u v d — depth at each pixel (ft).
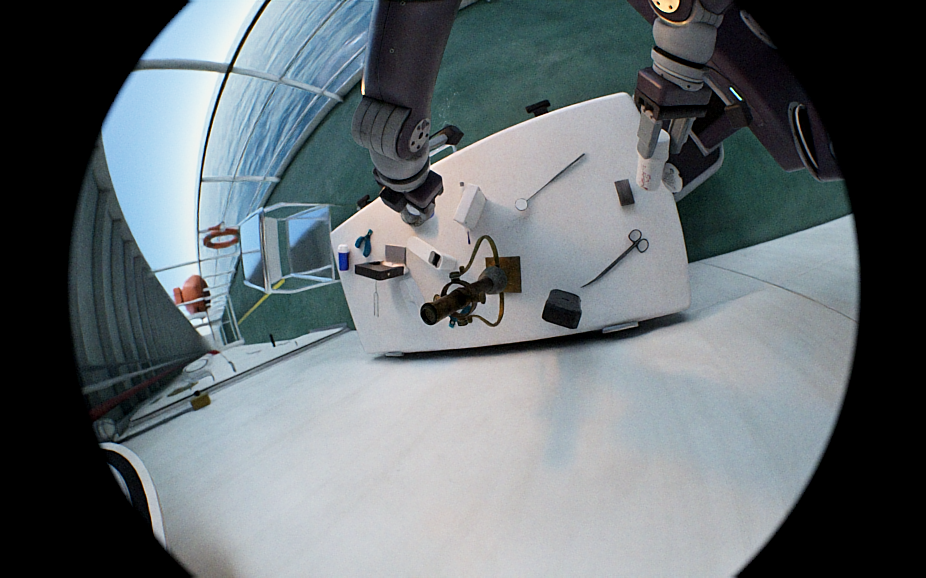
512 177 1.507
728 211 1.852
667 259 1.146
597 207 1.301
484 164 1.570
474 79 3.133
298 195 6.228
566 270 1.486
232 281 15.449
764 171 1.234
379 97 0.489
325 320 6.665
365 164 4.609
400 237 2.050
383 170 0.783
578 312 1.140
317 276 4.184
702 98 0.366
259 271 2.884
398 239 2.065
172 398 1.826
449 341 2.048
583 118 1.178
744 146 1.352
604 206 1.279
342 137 4.813
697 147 1.451
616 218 1.260
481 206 1.581
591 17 1.810
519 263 1.611
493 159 1.532
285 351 4.472
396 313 2.272
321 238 3.873
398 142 0.573
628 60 1.910
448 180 1.724
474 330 1.908
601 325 1.446
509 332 1.772
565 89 2.577
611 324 1.414
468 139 3.489
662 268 1.174
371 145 0.603
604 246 1.336
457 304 0.981
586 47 2.136
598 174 1.244
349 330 6.031
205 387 2.411
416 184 0.888
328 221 3.624
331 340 5.279
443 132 0.920
